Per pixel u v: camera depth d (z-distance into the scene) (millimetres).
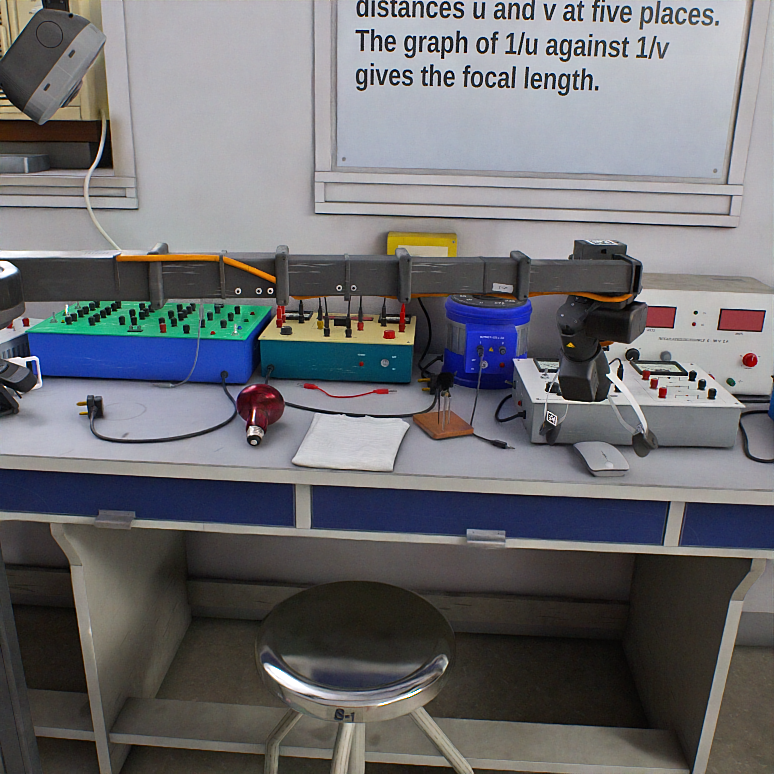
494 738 1470
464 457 1208
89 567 1351
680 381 1328
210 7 1518
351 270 817
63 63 811
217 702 1711
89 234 1685
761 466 1197
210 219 1658
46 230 1688
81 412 1316
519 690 1767
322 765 1551
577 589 1902
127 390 1456
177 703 1538
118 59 1554
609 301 881
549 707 1717
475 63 1518
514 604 1885
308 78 1551
